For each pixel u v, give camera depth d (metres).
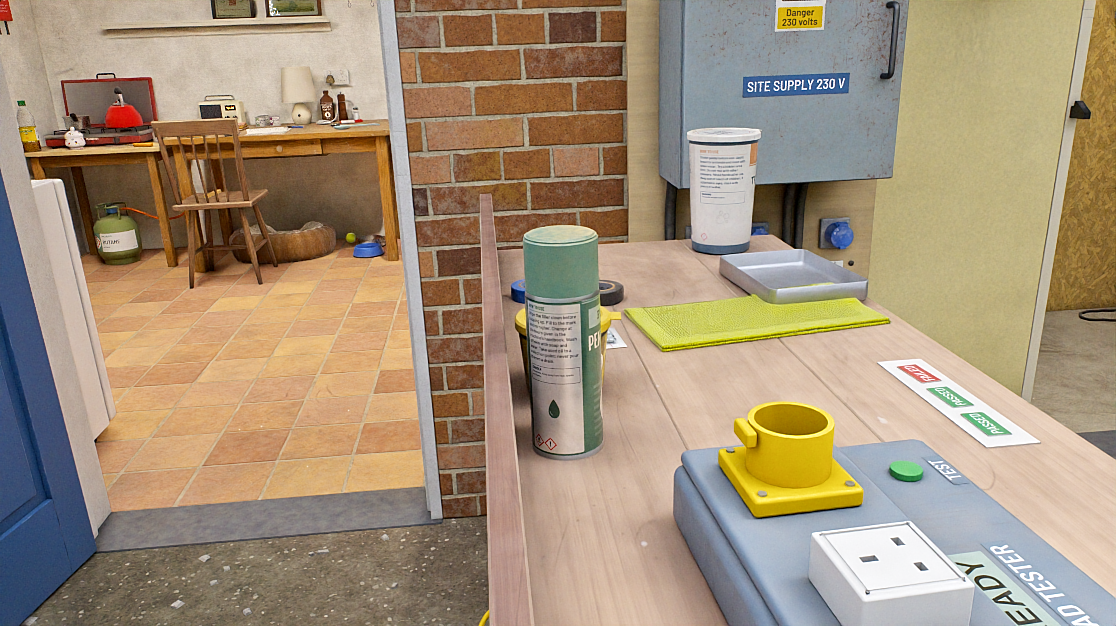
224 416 2.864
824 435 0.511
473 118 1.878
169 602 1.909
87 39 4.894
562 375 0.690
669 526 0.615
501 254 1.409
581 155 1.931
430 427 2.112
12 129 1.926
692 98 1.640
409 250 1.960
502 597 0.387
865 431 0.749
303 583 1.960
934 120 1.993
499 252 1.422
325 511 2.252
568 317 0.674
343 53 5.067
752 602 0.460
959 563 0.480
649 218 1.934
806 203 1.963
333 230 5.083
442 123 1.875
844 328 1.003
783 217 1.951
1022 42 1.954
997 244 2.114
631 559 0.578
